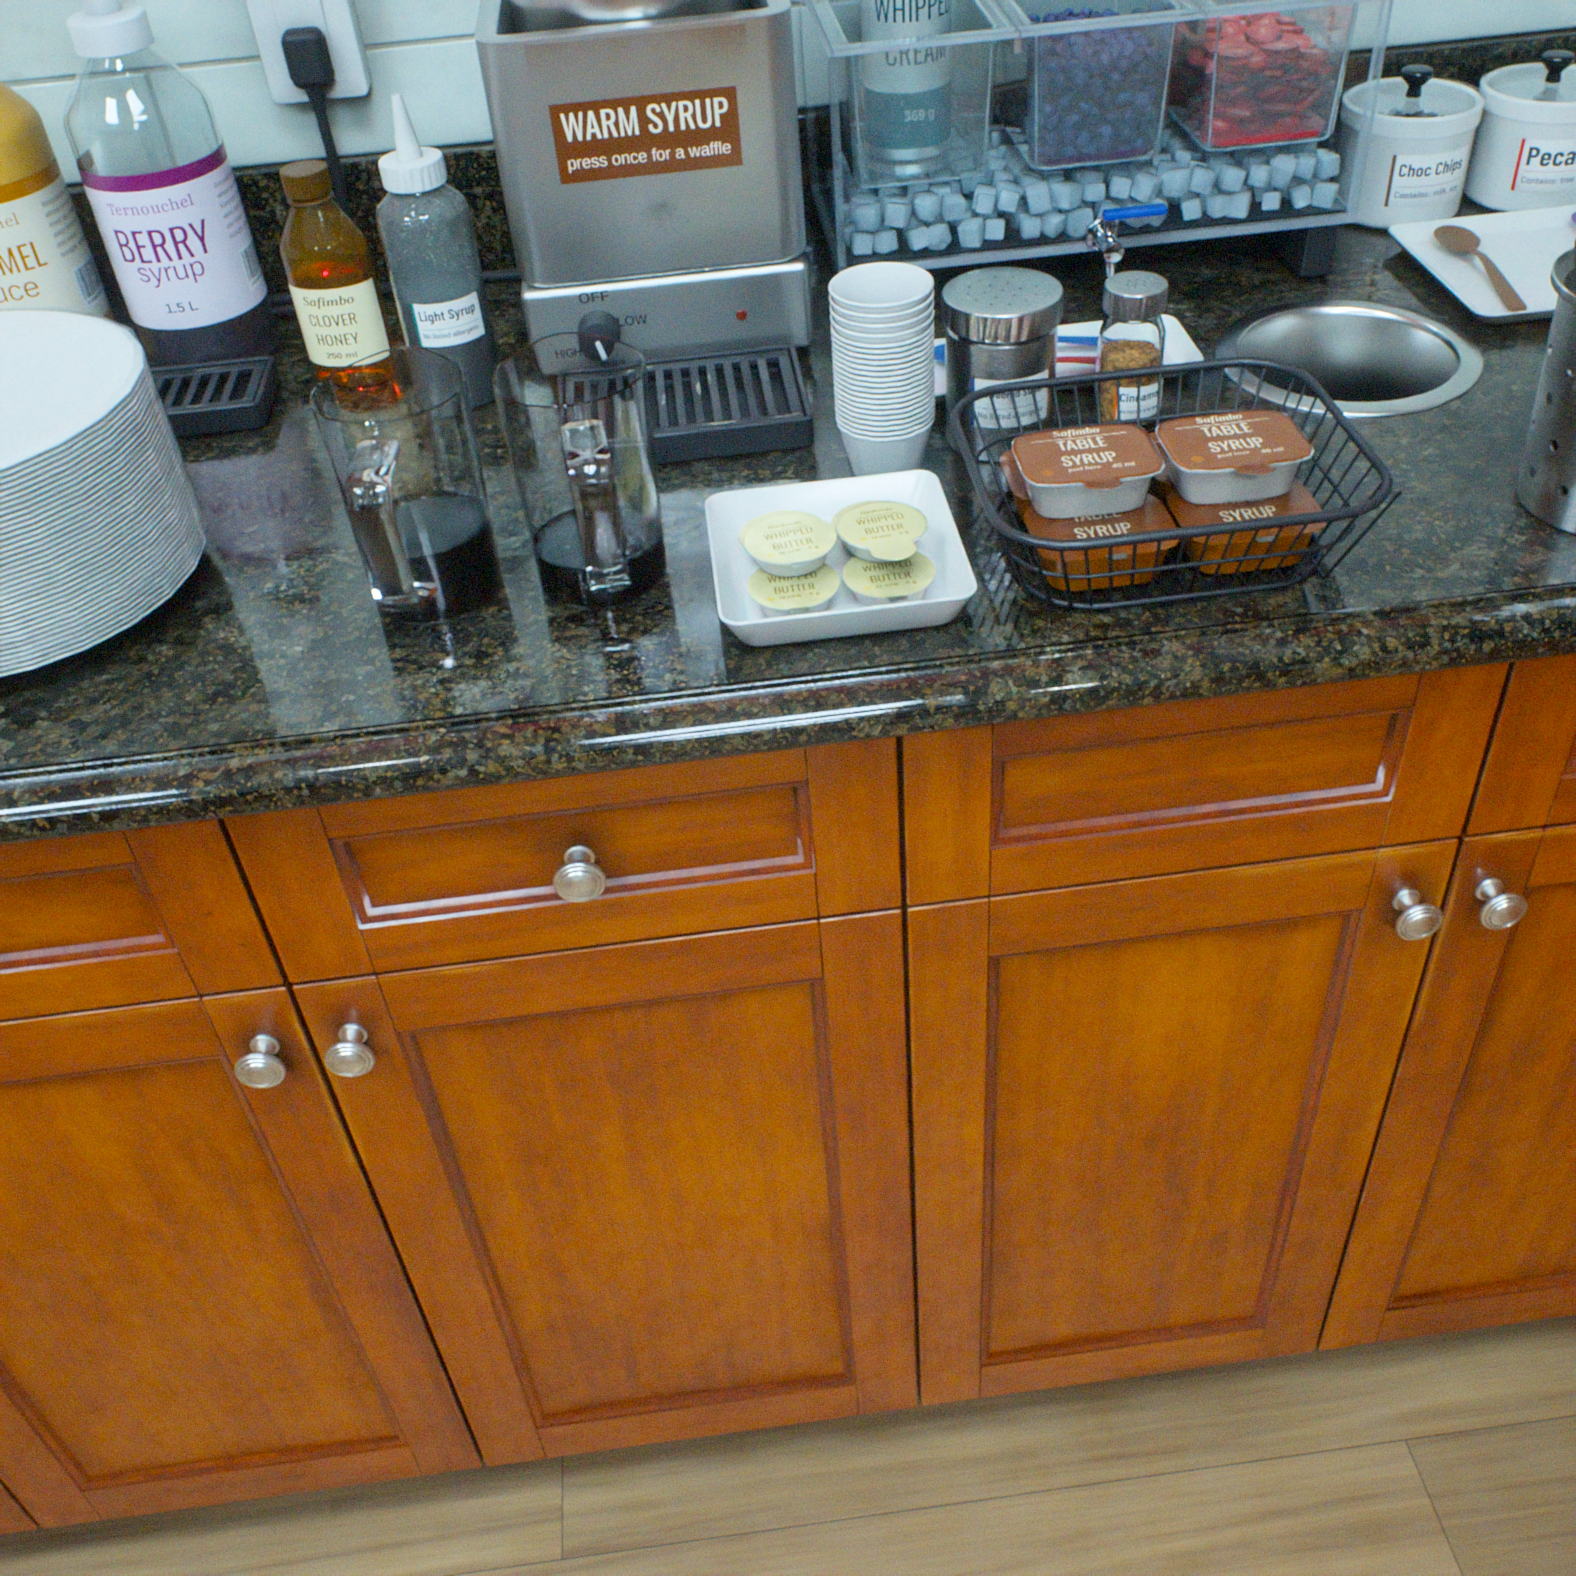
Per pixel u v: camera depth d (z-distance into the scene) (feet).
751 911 3.142
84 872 2.899
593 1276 3.941
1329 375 3.828
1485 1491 4.547
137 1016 3.141
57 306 3.699
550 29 3.290
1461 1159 4.033
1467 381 3.407
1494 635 2.781
